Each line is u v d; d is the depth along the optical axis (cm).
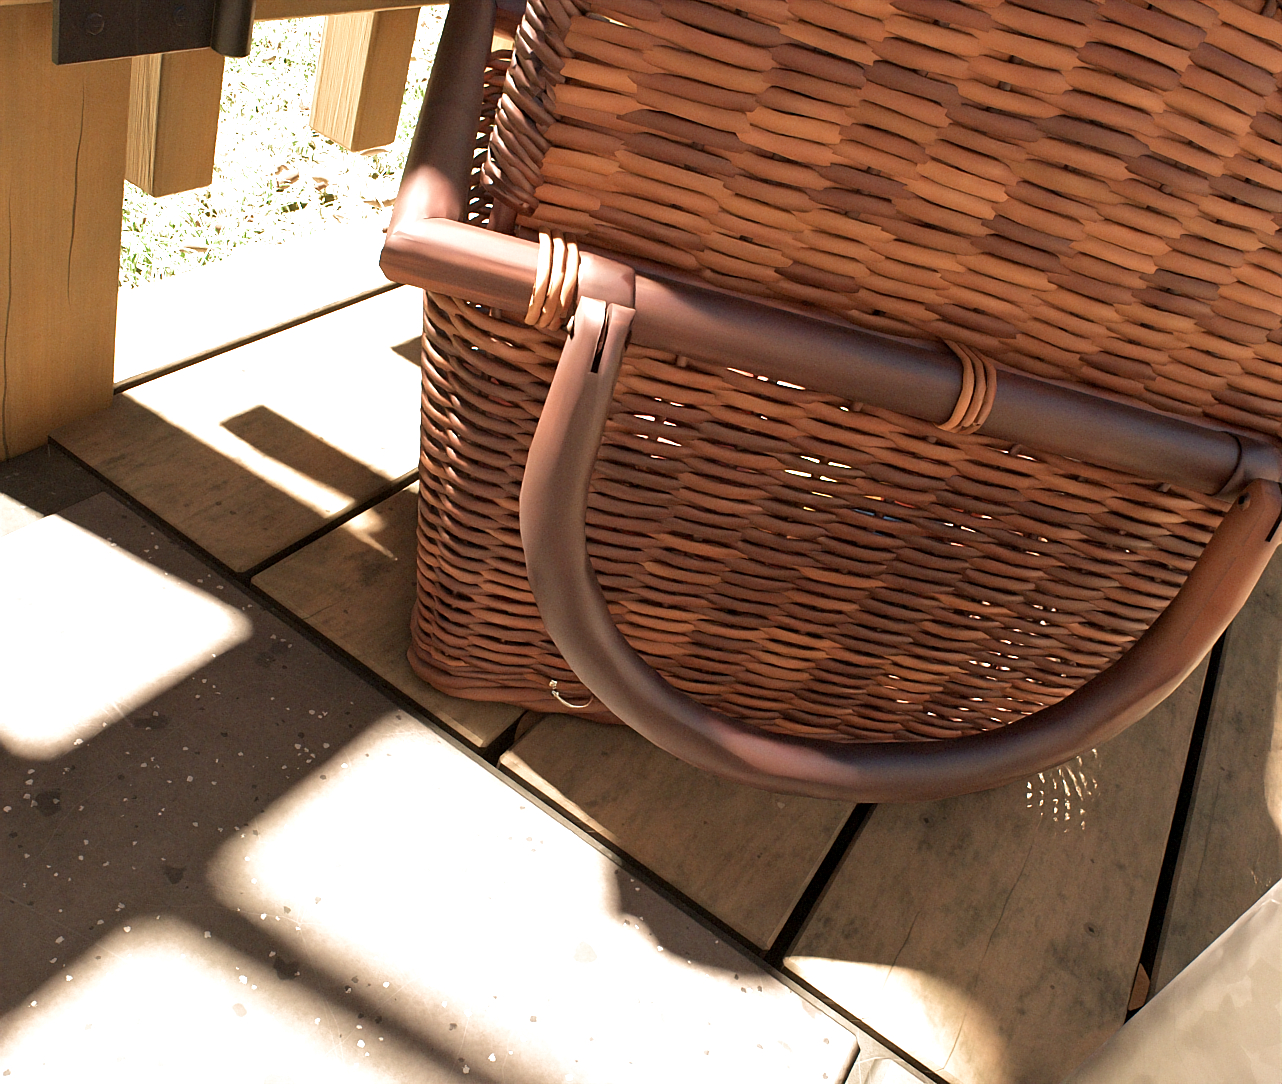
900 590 48.4
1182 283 39.5
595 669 40.6
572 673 51.7
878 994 47.6
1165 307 40.1
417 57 218.5
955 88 34.7
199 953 40.2
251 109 180.8
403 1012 40.9
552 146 36.5
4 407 54.4
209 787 45.3
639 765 53.1
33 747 44.2
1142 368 42.3
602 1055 42.0
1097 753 64.2
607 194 37.4
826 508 44.7
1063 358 41.8
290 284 111.6
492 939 44.2
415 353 73.6
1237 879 59.8
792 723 54.8
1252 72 34.6
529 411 40.9
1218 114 35.3
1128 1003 51.6
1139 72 34.3
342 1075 38.6
